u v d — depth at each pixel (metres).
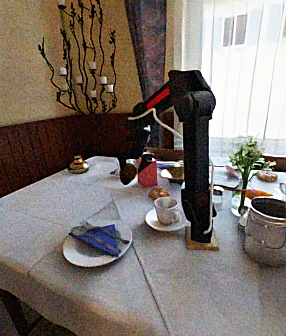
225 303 0.414
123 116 2.070
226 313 0.395
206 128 0.488
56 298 0.497
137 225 0.678
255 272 0.479
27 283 0.549
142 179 0.925
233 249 0.550
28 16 1.718
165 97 0.536
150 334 0.376
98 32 1.901
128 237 0.594
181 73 0.469
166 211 0.622
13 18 1.614
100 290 0.461
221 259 0.520
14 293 0.627
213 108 0.485
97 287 0.468
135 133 0.732
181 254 0.545
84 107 2.286
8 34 1.595
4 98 1.621
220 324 0.378
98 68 2.034
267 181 0.925
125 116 2.059
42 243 0.625
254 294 0.428
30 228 0.703
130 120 0.760
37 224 0.723
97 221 0.680
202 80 0.487
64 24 2.027
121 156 0.748
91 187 0.991
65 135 2.197
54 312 0.525
